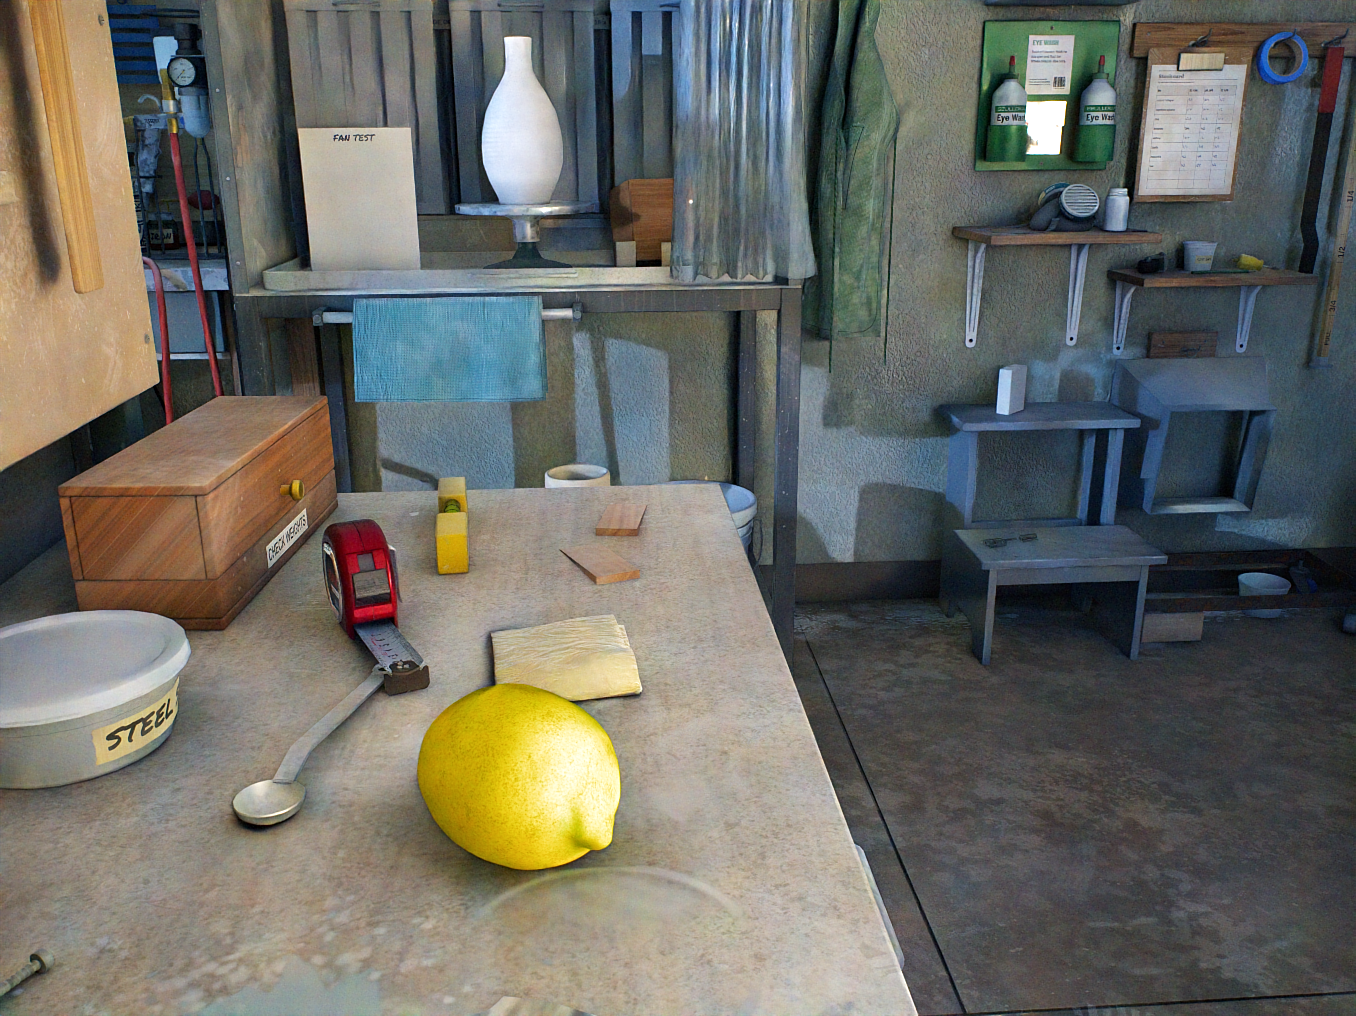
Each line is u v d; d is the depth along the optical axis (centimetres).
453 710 48.9
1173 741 221.3
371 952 44.2
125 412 95.3
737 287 200.9
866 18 241.3
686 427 273.5
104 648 59.6
